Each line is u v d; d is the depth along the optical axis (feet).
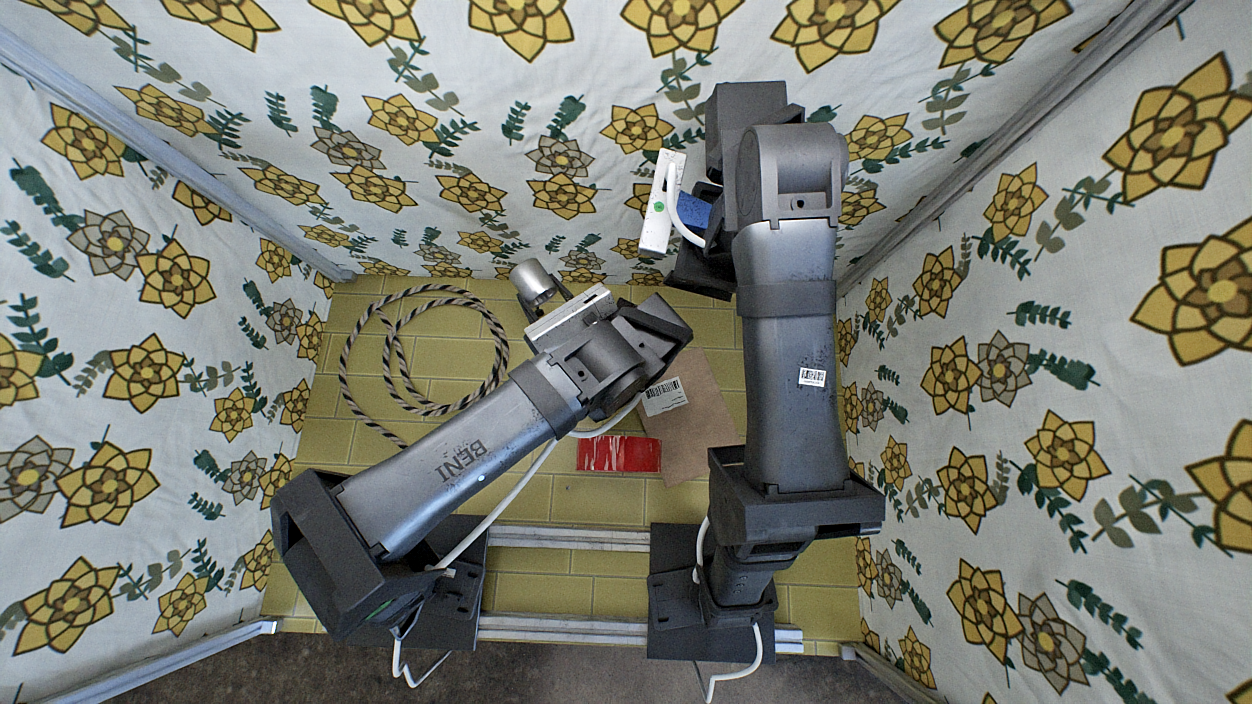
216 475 1.962
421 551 1.221
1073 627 1.177
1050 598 1.244
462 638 2.097
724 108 1.121
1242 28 0.891
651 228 1.267
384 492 0.942
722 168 1.089
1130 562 1.050
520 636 2.118
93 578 1.524
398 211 2.019
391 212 2.029
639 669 4.416
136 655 1.669
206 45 1.247
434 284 2.645
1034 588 1.294
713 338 2.606
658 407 2.488
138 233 1.617
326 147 1.629
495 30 1.170
